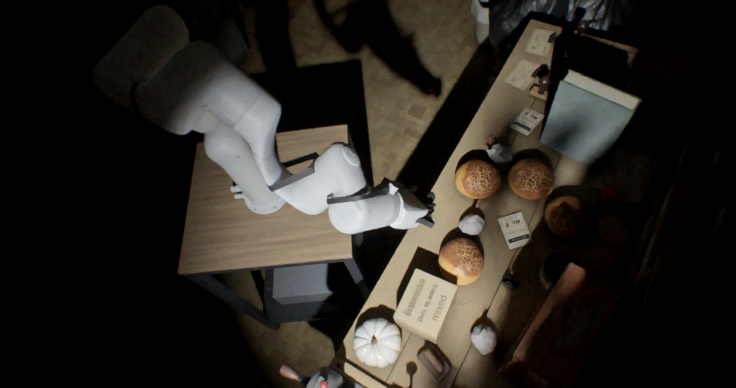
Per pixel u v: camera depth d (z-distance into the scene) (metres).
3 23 1.545
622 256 1.001
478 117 1.285
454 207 1.165
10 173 1.682
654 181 1.131
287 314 1.704
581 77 1.008
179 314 1.914
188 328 1.881
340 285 1.626
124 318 1.936
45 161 2.014
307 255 1.143
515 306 1.032
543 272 1.009
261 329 1.842
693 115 1.204
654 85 1.262
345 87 2.384
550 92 1.295
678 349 0.757
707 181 0.977
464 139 1.257
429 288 0.984
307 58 2.516
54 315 1.982
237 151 0.973
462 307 1.046
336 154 0.732
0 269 1.794
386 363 0.967
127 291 1.993
